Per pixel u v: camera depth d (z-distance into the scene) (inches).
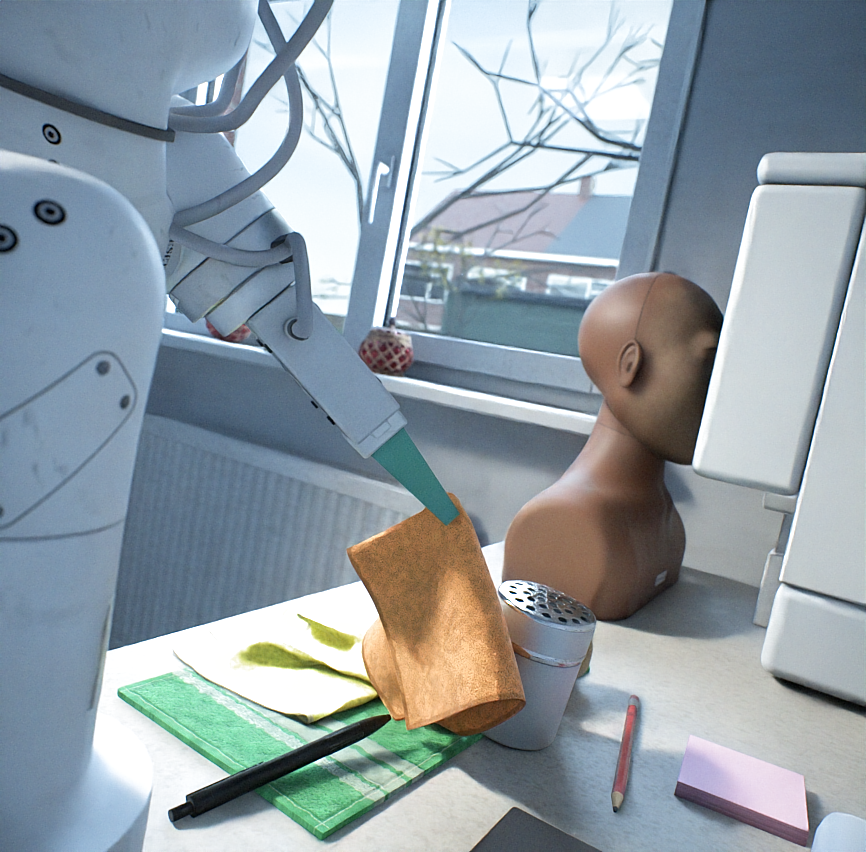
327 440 61.75
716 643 30.64
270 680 19.64
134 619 68.70
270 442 65.14
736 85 45.11
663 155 50.59
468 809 15.98
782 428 26.56
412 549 18.42
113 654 20.10
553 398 55.59
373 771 16.48
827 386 25.83
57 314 7.77
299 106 14.20
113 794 9.93
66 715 8.97
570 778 18.00
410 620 18.60
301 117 14.24
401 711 19.07
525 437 52.29
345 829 14.58
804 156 26.31
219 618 62.91
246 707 18.25
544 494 32.56
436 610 18.10
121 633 69.69
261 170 13.93
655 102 50.91
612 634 29.38
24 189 7.84
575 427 46.24
